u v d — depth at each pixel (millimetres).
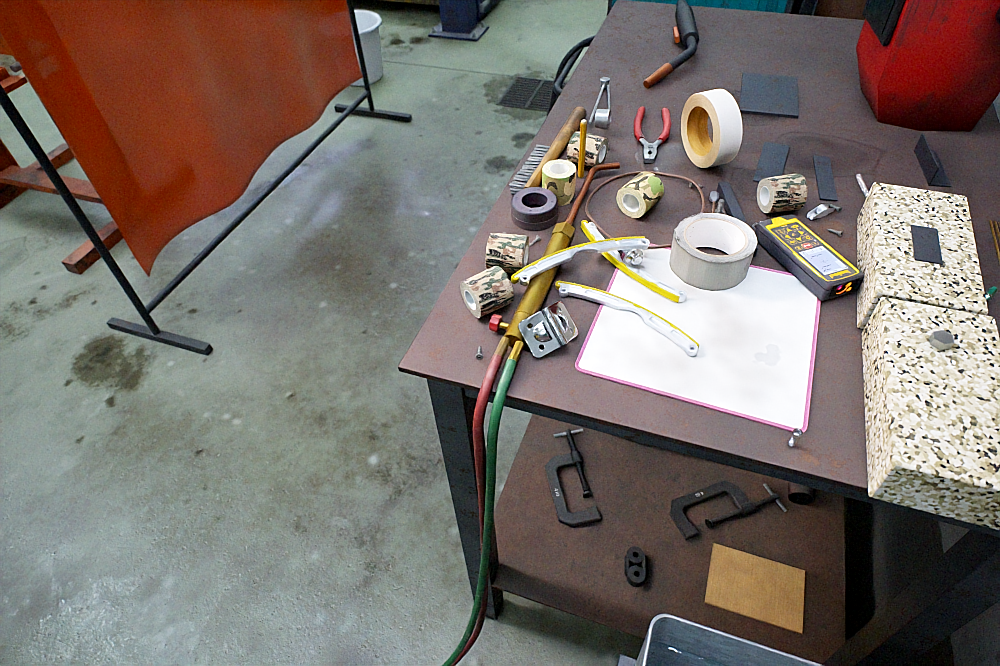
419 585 1486
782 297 813
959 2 913
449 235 2373
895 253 770
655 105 1169
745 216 934
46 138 3014
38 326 2141
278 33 2255
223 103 2100
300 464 1725
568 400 722
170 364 1996
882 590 1254
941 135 1057
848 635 1370
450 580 1491
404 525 1590
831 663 1075
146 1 1729
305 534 1586
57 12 1576
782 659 713
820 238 848
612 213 954
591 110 1167
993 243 869
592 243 855
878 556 1312
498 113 2979
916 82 1006
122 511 1653
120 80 1761
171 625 1450
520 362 764
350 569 1520
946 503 593
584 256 890
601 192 992
